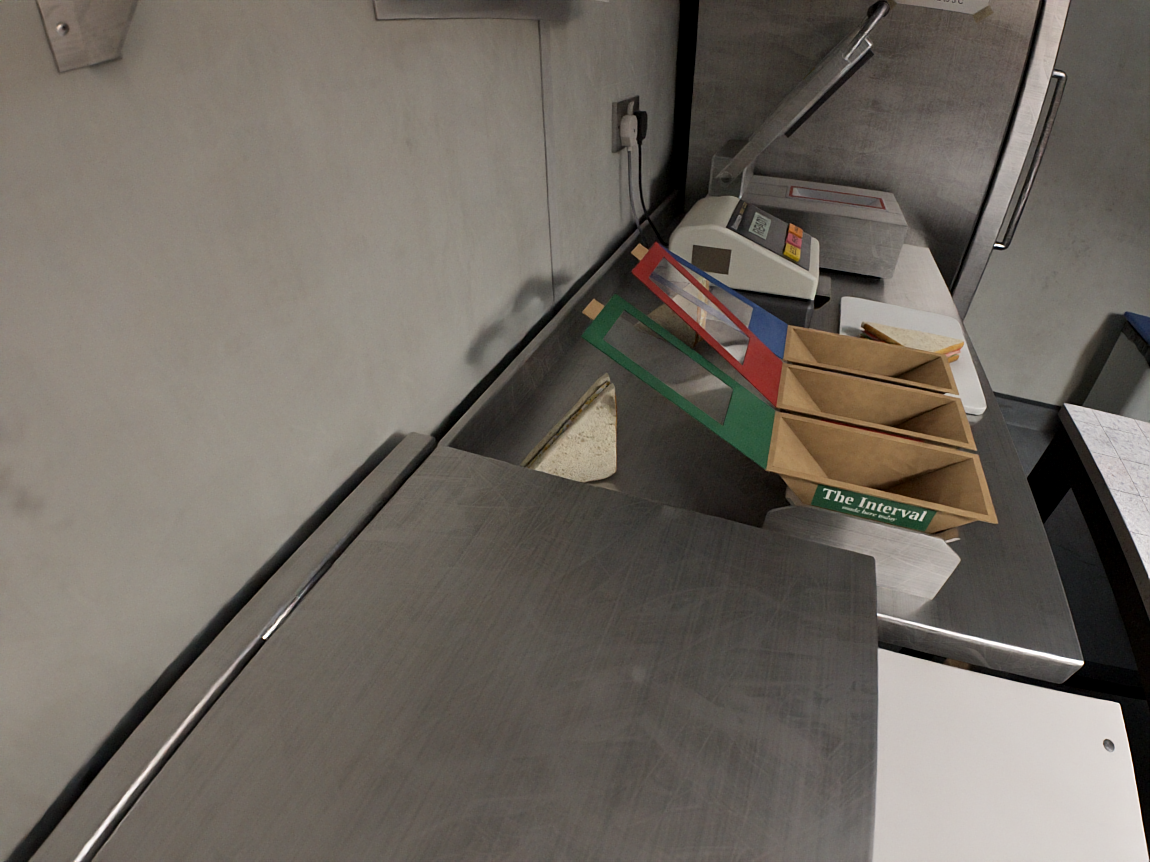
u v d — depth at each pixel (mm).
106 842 216
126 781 240
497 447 617
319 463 428
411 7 390
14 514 217
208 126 273
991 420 649
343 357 429
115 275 247
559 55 652
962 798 330
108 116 219
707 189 1291
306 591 353
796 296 772
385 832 239
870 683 296
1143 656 469
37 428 223
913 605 442
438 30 433
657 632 328
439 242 517
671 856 232
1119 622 1317
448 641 324
